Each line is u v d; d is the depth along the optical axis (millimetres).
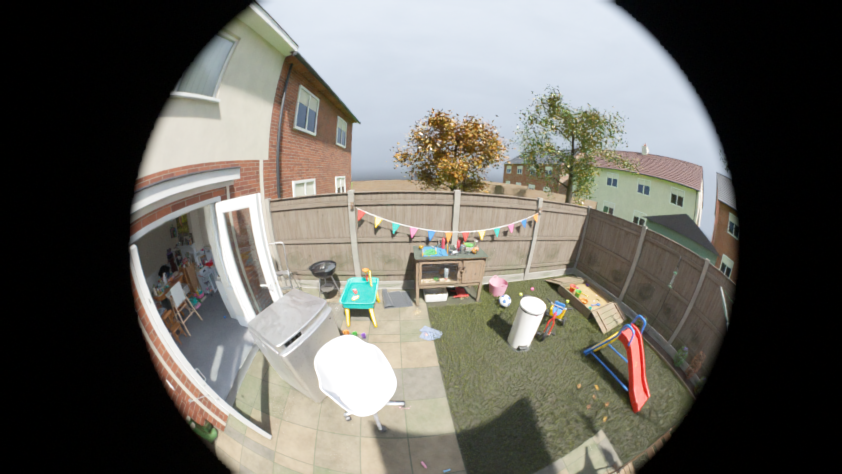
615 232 3009
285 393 1278
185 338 910
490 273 3917
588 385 1409
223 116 1013
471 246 3136
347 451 895
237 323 1939
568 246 4060
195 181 722
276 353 1023
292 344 1138
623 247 2792
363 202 3014
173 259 1697
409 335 2541
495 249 3732
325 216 2999
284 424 908
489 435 1171
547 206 3581
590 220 3767
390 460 899
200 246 2231
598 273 3517
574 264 4318
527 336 2152
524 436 1082
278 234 2925
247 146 1808
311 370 1275
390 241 3325
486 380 1819
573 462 565
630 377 1053
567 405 1285
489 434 1182
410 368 2009
